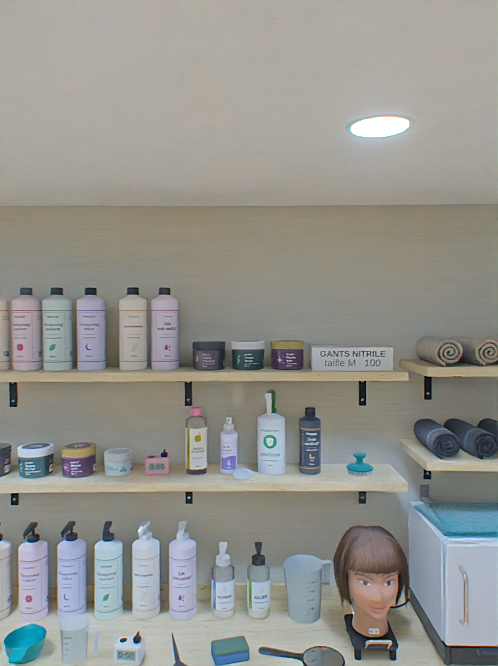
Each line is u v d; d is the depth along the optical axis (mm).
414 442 1715
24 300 1616
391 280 1740
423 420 1694
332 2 618
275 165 1270
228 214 1734
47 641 1558
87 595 1768
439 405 1755
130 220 1736
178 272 1742
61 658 1481
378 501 1768
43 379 1555
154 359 1629
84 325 1616
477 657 1426
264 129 1027
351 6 626
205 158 1213
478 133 1062
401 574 1510
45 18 651
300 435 1651
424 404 1755
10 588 1698
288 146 1129
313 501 1769
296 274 1741
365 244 1736
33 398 1759
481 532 1455
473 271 1738
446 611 1421
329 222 1734
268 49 722
